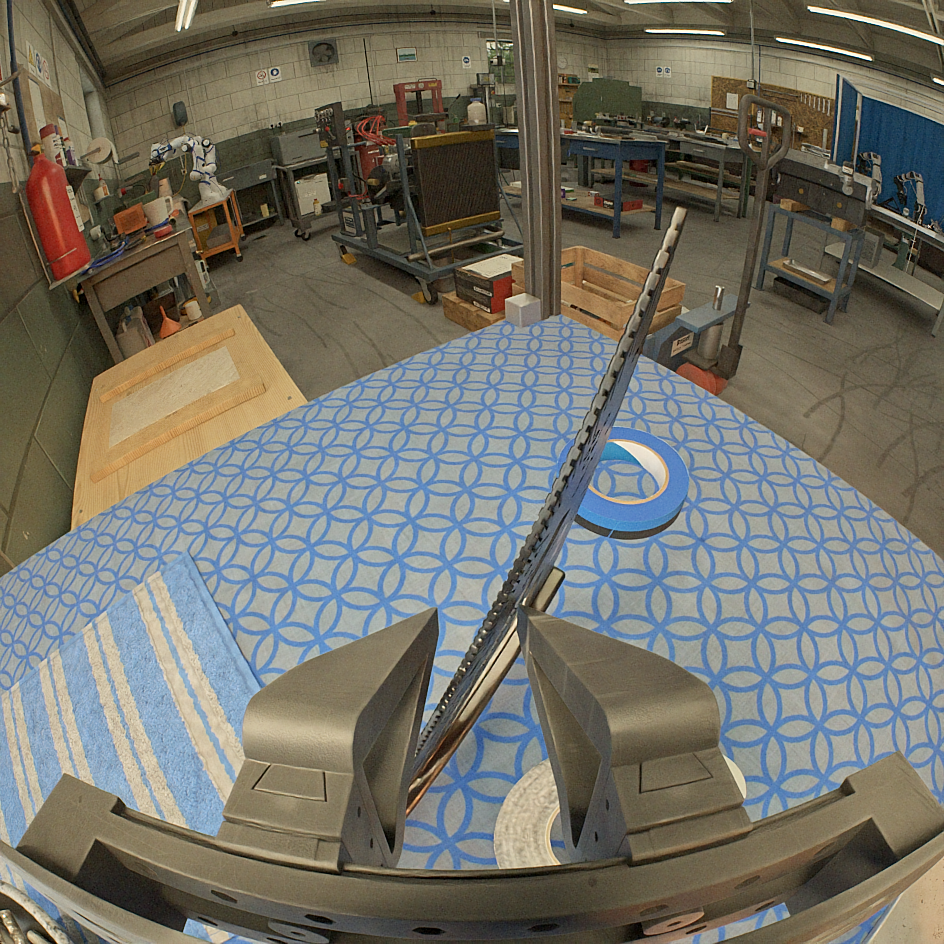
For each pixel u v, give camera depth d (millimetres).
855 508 373
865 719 229
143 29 2671
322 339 2412
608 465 447
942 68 1871
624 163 7358
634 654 86
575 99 4880
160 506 451
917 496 1287
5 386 608
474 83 5490
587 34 5836
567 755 92
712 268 2932
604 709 65
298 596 363
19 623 330
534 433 489
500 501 424
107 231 2206
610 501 382
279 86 4240
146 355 1179
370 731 70
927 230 1926
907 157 2111
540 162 509
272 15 3487
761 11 3555
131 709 276
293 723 63
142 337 1683
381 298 2746
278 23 3606
